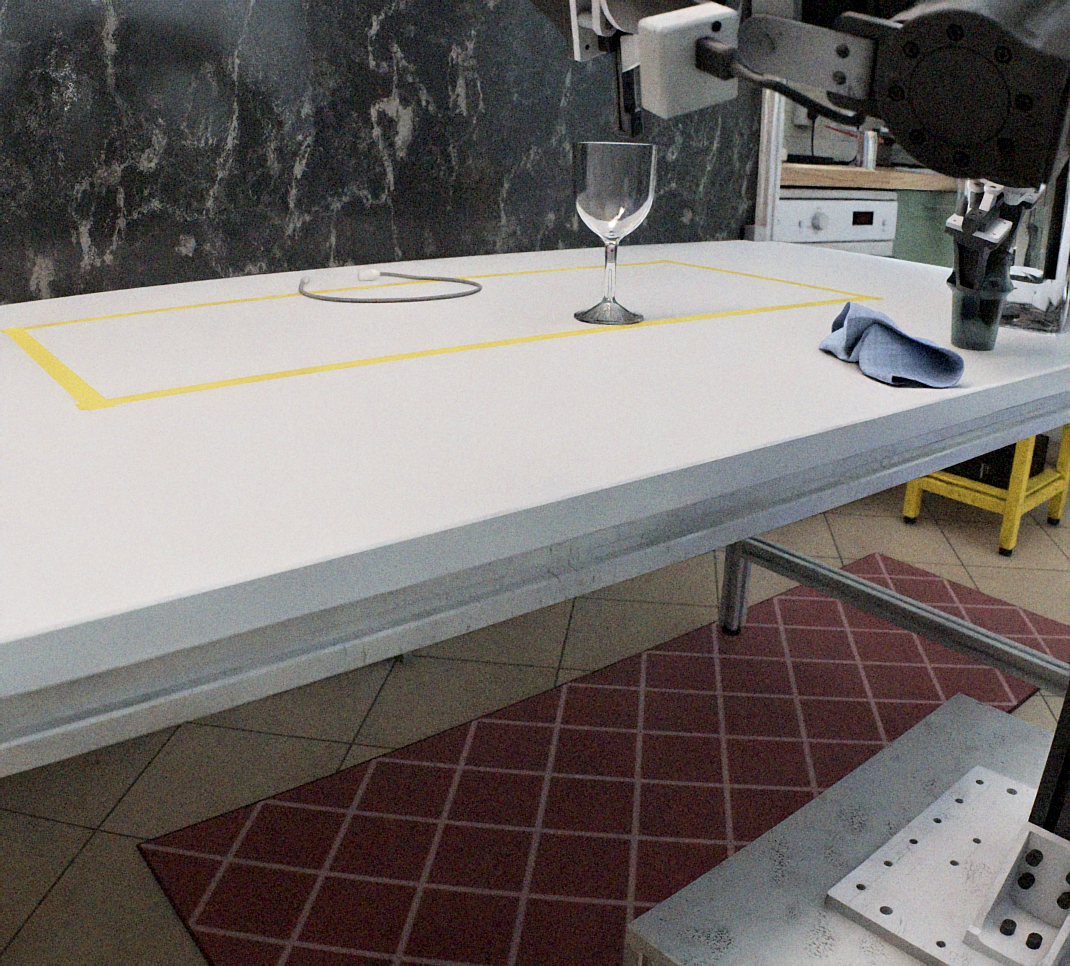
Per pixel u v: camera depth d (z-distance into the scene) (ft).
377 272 3.775
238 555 1.332
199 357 2.492
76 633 1.138
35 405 2.047
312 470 1.672
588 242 4.981
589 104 4.731
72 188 3.382
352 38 3.886
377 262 4.280
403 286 3.653
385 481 1.628
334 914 4.007
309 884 4.175
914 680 5.934
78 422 1.925
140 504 1.503
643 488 1.690
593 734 5.382
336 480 1.627
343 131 3.994
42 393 2.144
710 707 5.655
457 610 1.556
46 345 2.651
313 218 4.031
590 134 4.789
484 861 4.378
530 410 2.055
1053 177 1.088
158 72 3.445
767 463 1.889
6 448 1.758
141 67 3.399
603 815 4.715
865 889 2.073
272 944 3.811
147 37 3.375
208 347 2.609
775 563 6.071
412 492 1.581
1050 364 2.692
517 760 5.138
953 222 2.527
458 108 4.296
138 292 3.547
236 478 1.626
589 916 4.054
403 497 1.559
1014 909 1.943
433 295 3.458
